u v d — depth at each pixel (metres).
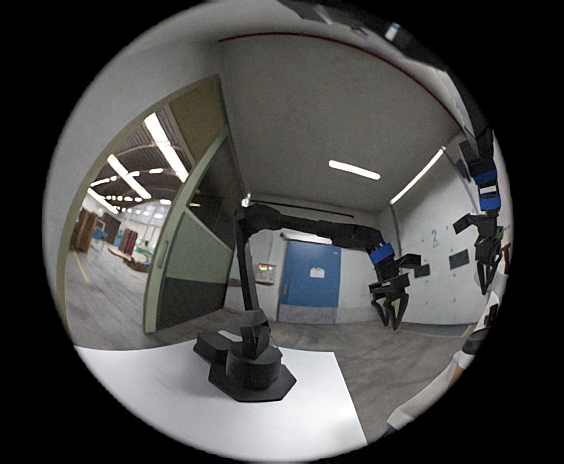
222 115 2.123
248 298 0.280
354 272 4.007
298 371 0.241
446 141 1.158
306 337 2.257
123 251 5.464
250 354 0.201
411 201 3.027
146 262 5.043
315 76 1.402
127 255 5.769
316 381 0.189
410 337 1.253
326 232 0.305
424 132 1.432
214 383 0.137
